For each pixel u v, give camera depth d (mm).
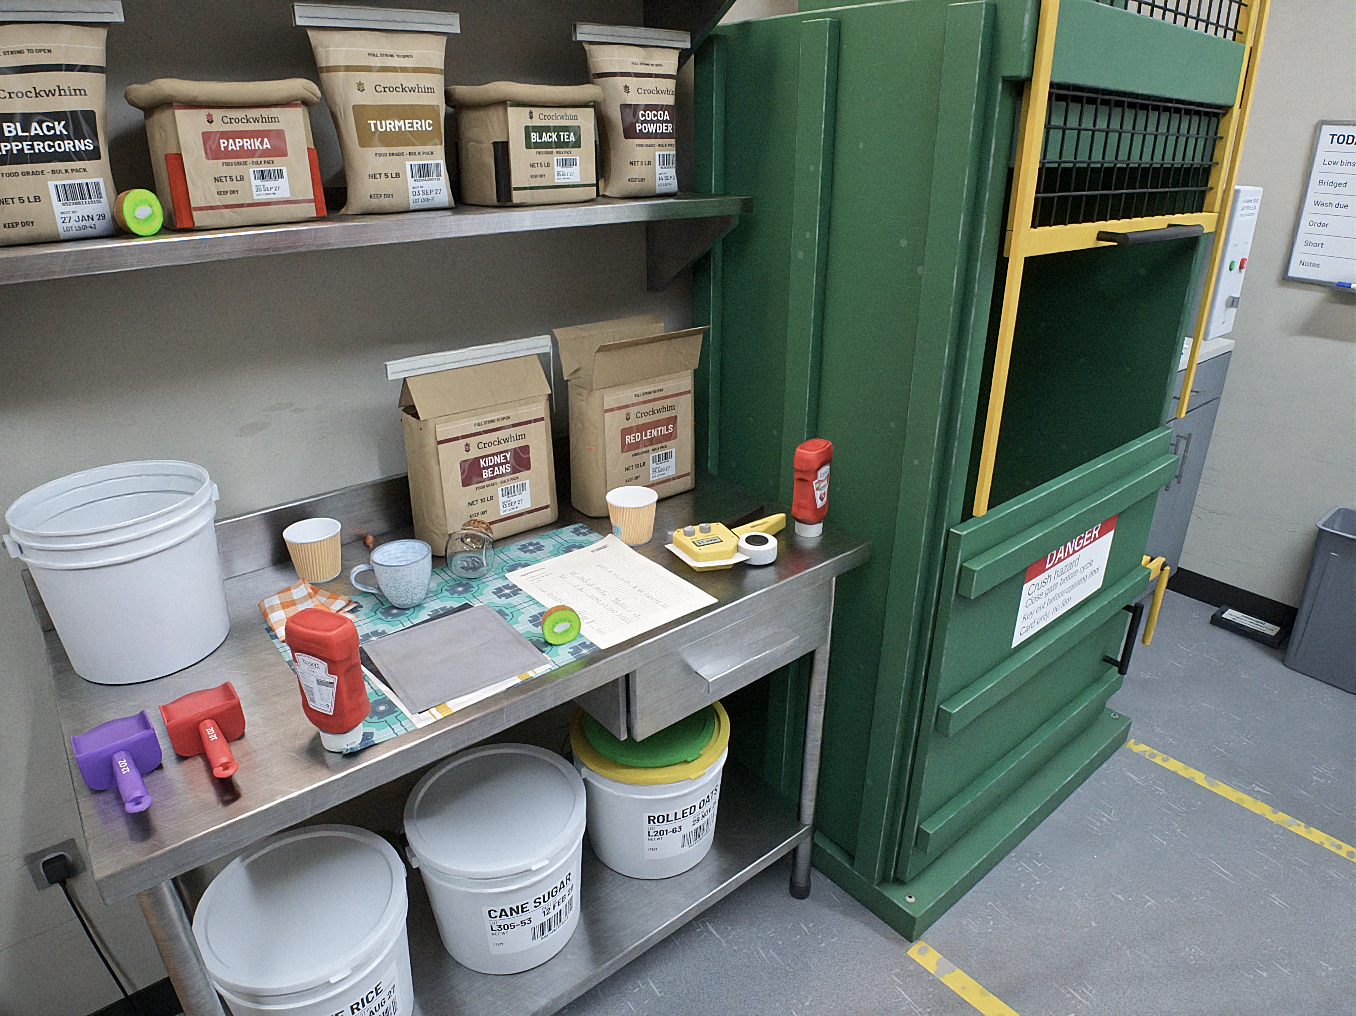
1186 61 1433
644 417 1558
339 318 1372
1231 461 2806
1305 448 2616
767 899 1833
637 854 1583
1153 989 1600
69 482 1147
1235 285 1898
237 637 1198
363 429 1458
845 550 1449
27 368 1115
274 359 1326
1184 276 1816
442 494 1392
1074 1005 1577
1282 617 2790
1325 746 2250
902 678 1553
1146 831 1989
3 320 1080
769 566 1397
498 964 1406
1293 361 2581
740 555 1392
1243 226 1823
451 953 1447
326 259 1330
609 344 1424
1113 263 1930
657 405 1569
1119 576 1998
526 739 1932
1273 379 2640
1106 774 2179
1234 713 2399
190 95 959
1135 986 1608
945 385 1331
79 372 1157
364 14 1120
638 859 1590
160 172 1012
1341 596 2419
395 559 1297
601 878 1618
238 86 988
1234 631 2798
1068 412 2114
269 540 1385
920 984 1632
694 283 1719
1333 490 2582
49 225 943
